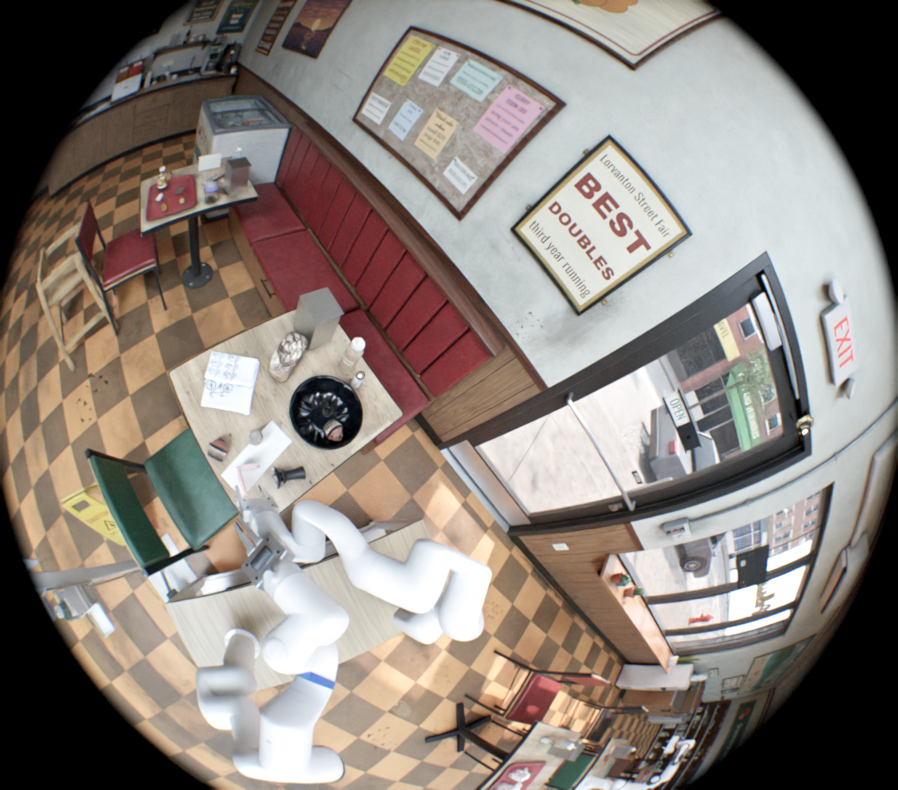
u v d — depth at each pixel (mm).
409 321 1428
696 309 716
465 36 573
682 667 1330
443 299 1261
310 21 658
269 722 134
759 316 554
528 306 1137
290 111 1280
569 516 1620
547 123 694
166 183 692
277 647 222
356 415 933
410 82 821
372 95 943
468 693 1229
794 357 465
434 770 693
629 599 1398
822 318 303
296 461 800
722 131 320
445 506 1849
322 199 1385
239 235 1458
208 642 411
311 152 1260
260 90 1298
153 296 1133
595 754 549
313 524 458
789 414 556
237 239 1509
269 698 656
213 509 758
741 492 773
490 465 1865
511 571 1895
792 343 459
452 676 1264
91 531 440
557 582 1959
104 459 368
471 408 1620
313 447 851
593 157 678
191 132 1535
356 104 1030
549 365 1204
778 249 385
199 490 750
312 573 754
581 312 992
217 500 782
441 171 1025
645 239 722
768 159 238
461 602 443
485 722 1117
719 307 683
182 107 1053
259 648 507
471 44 594
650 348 939
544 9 334
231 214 1435
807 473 458
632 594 1337
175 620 375
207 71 894
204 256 1460
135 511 421
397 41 690
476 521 1929
